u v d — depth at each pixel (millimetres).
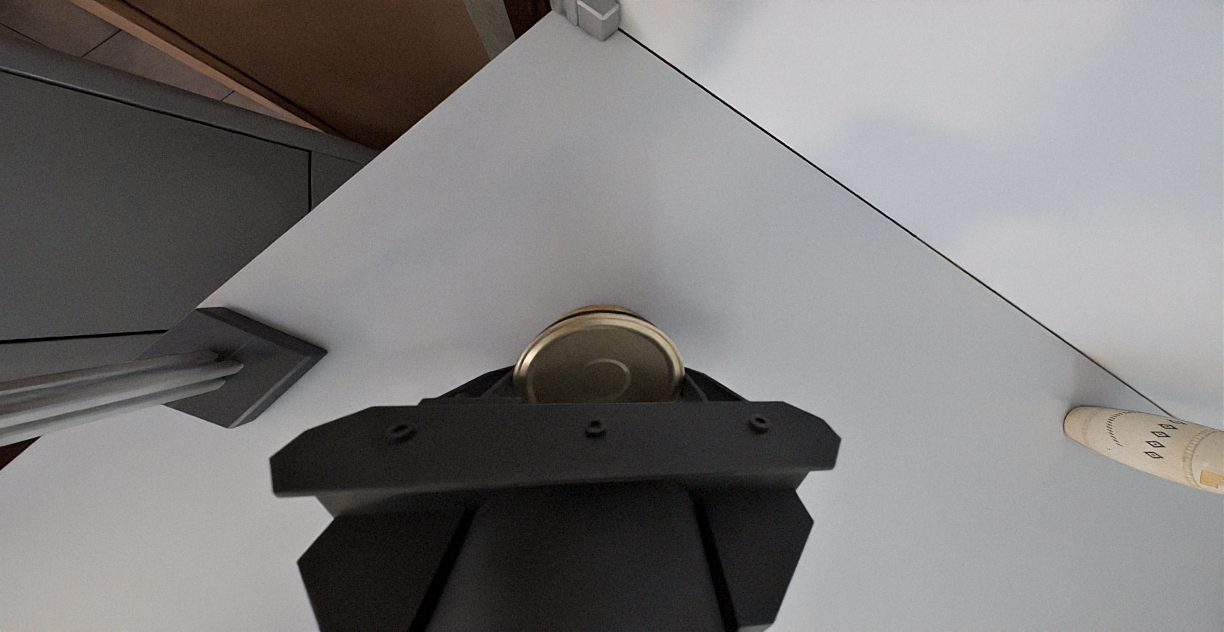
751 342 208
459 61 629
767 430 67
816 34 139
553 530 55
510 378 116
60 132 223
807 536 69
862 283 224
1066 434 263
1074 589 266
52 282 221
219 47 368
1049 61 110
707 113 201
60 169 223
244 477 156
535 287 181
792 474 76
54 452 142
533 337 181
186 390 131
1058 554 262
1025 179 153
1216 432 205
